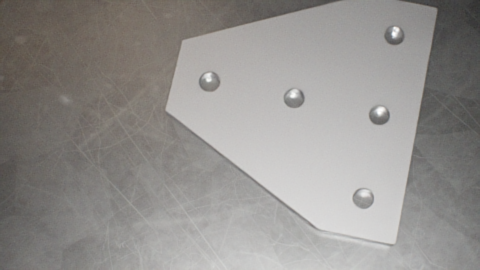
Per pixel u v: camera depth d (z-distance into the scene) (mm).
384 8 561
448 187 541
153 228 539
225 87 551
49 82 561
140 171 547
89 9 571
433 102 553
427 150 547
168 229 539
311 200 535
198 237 537
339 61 554
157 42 565
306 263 533
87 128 554
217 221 539
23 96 559
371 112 553
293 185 537
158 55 563
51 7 572
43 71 562
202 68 554
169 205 542
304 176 538
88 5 572
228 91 551
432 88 555
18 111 557
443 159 545
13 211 543
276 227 538
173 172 547
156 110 555
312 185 537
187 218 540
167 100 550
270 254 534
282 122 546
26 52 565
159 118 554
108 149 550
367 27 558
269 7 569
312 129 544
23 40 567
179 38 566
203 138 544
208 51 557
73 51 565
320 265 532
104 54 564
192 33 566
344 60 554
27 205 544
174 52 564
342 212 533
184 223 539
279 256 534
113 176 547
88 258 536
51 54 565
